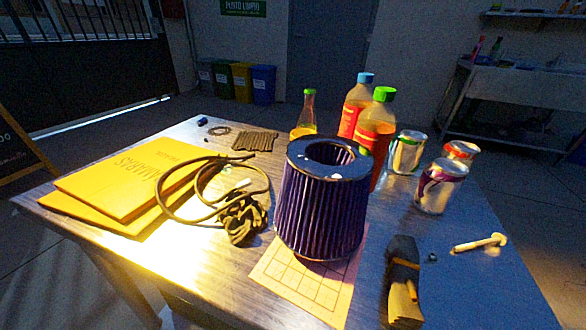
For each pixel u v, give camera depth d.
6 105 1.961
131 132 2.414
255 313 0.253
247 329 0.259
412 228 0.376
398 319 0.235
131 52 2.830
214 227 0.354
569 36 2.162
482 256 0.336
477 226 0.389
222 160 0.507
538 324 0.260
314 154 0.302
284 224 0.291
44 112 2.203
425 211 0.407
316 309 0.258
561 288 1.162
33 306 0.955
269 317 0.250
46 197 0.371
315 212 0.258
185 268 0.294
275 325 0.244
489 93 2.140
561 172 2.203
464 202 0.443
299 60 3.232
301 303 0.263
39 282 1.040
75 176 0.401
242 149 0.571
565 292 1.144
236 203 0.376
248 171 0.492
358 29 2.770
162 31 3.114
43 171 1.750
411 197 0.447
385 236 0.358
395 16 2.572
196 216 0.372
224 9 3.249
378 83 3.002
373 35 2.745
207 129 0.668
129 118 2.735
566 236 1.477
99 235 0.329
